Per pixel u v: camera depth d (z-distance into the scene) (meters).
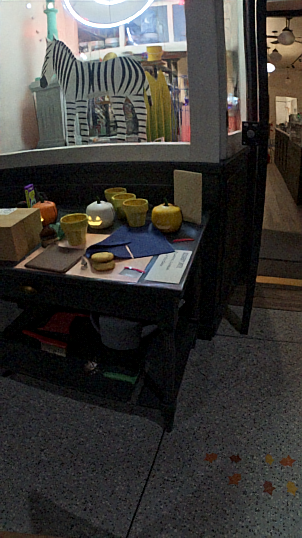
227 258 1.778
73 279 0.931
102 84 1.549
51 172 1.579
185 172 1.217
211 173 1.376
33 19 1.664
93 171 1.513
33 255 1.076
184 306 1.745
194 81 1.198
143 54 1.835
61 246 1.117
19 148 1.921
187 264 0.968
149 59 1.670
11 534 0.299
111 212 1.241
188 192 1.246
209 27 1.056
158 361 1.414
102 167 1.489
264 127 1.275
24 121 1.912
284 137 5.420
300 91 10.183
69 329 1.601
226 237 1.648
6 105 1.703
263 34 1.064
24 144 1.963
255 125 1.216
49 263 0.990
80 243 1.129
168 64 5.339
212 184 1.399
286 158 5.291
